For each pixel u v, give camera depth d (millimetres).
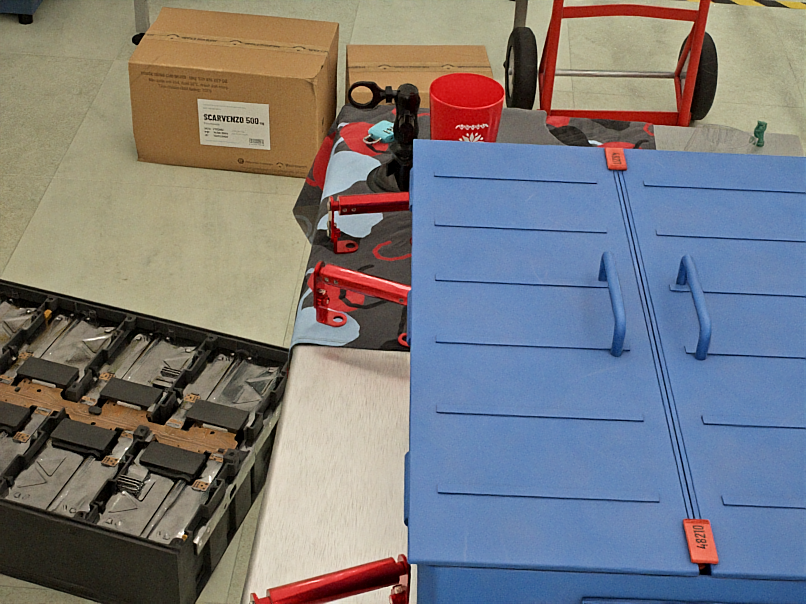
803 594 818
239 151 3126
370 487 1233
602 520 838
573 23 3898
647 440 900
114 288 2779
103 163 3172
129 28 3752
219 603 2126
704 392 942
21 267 2825
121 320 2463
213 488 2125
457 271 1047
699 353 968
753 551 823
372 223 1582
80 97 3423
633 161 1193
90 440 2194
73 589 2119
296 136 3086
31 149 3209
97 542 2035
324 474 1244
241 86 3029
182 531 2059
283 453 1264
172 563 2007
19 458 2156
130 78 3053
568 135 1769
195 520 2072
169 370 2340
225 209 3035
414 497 848
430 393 929
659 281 1047
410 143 1611
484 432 899
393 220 1589
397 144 1636
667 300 1028
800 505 854
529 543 820
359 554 1167
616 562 811
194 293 2777
